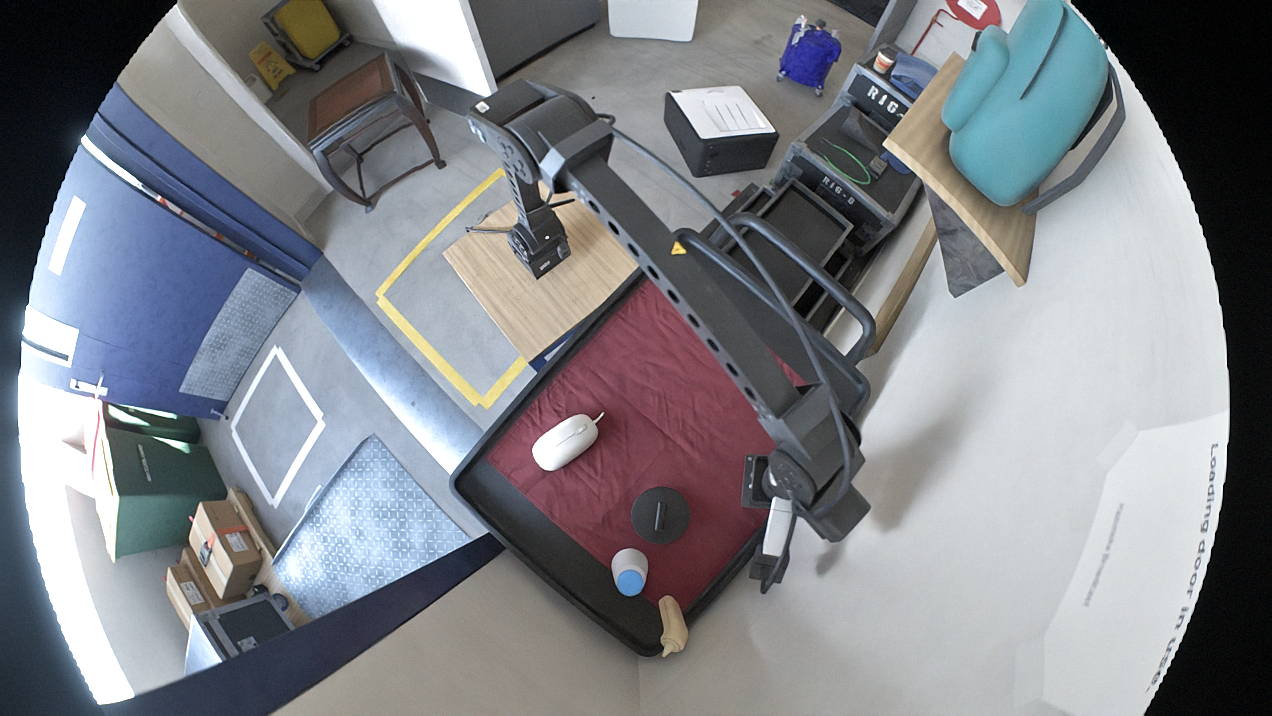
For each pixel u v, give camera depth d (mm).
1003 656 148
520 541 664
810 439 323
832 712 253
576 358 700
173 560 1176
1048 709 80
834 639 336
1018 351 331
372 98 1109
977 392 383
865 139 1216
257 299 1391
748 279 699
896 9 1270
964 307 533
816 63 1527
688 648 593
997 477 273
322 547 1406
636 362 698
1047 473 208
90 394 546
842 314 1475
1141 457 100
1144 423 106
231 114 815
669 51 1821
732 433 682
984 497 276
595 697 487
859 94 1268
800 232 1307
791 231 1308
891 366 708
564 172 323
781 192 1276
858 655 288
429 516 1497
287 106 1903
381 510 1479
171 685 74
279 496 1517
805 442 323
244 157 1064
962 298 557
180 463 1230
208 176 770
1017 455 259
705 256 723
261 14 1137
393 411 1564
